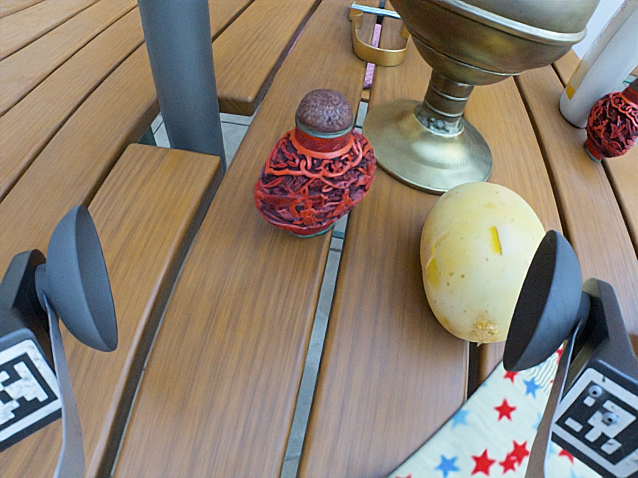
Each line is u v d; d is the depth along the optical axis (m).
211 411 0.132
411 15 0.132
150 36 0.156
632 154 0.266
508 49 0.119
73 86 0.243
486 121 0.252
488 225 0.128
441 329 0.159
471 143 0.218
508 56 0.123
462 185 0.151
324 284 0.983
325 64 0.272
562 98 0.279
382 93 0.255
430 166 0.203
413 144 0.207
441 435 0.131
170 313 0.152
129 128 0.217
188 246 0.186
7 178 0.186
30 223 0.169
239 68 0.260
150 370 0.137
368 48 0.269
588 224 0.206
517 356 0.092
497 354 0.154
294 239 0.179
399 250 0.181
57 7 0.338
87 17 0.323
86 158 0.199
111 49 0.278
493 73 0.144
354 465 0.125
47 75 0.258
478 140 0.226
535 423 0.133
